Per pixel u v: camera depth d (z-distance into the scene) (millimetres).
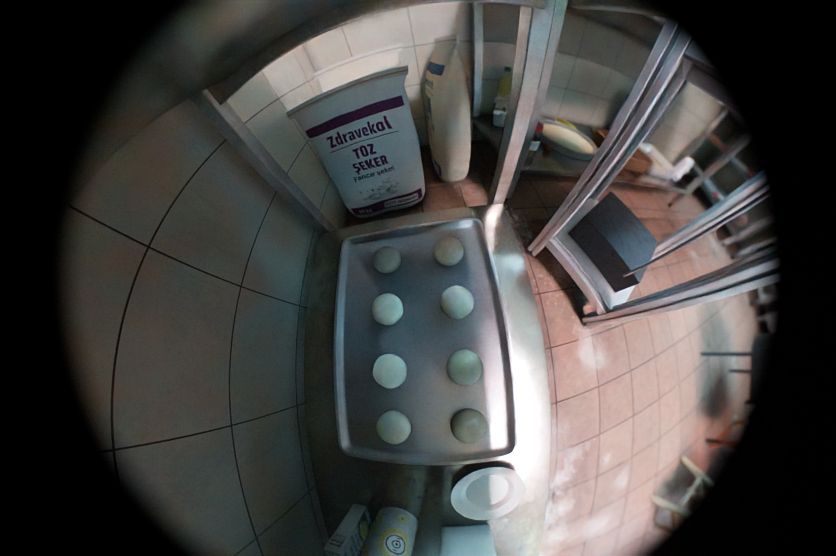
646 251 270
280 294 391
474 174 799
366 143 455
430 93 458
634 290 435
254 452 177
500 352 327
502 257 408
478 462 229
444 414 299
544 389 278
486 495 198
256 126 271
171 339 116
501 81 493
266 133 310
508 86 498
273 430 248
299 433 315
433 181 821
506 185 408
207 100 104
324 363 384
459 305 336
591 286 382
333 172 535
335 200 725
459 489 210
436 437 281
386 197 680
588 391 368
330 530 173
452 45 256
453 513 189
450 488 224
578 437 312
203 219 188
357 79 303
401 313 374
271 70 244
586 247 395
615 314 309
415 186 661
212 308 203
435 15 282
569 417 354
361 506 214
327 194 659
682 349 253
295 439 293
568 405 372
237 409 191
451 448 265
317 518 196
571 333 461
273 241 380
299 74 365
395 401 325
